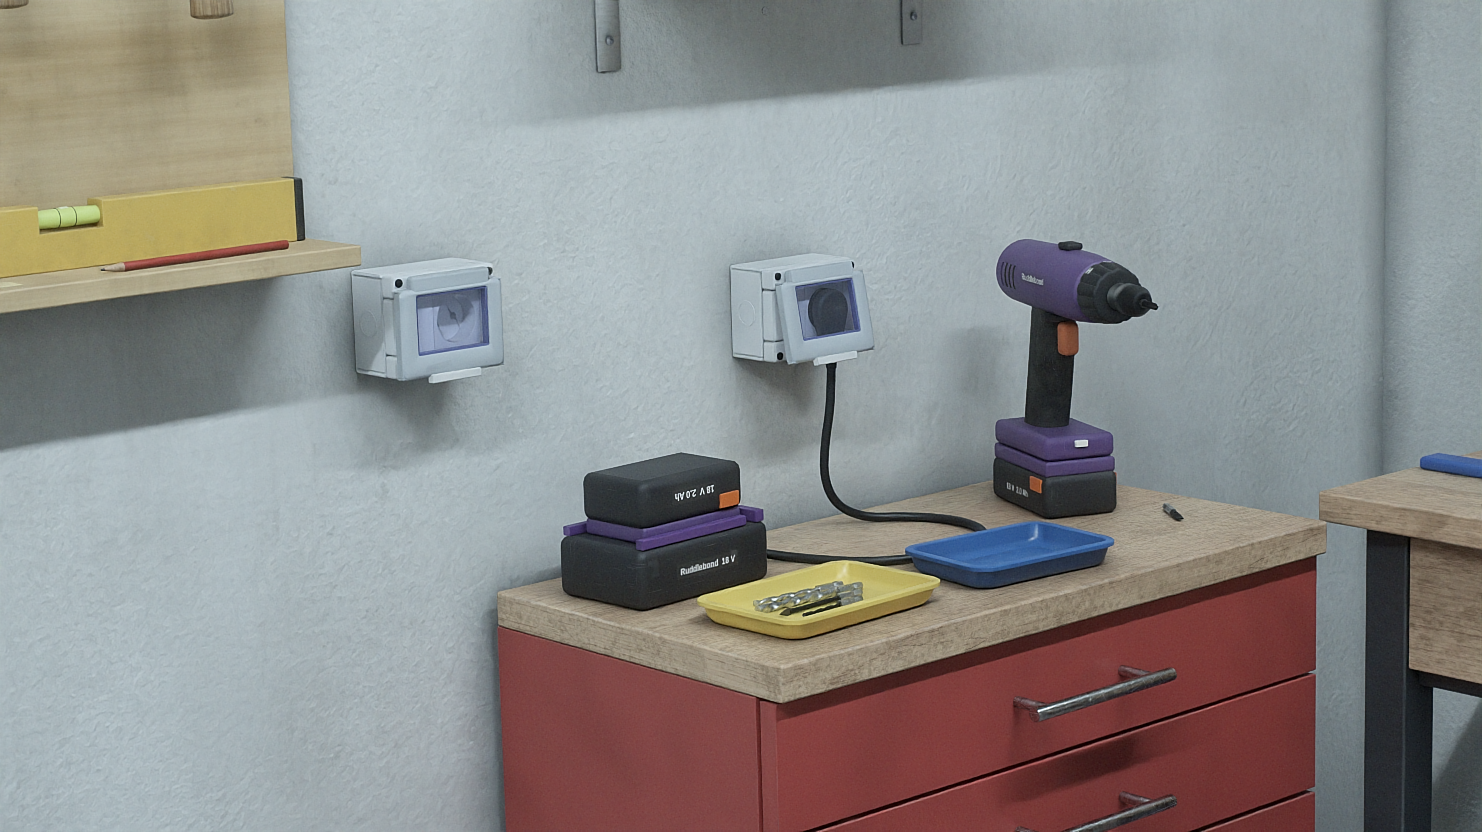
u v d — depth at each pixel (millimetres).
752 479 2748
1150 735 2611
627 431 2643
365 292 2419
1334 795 3393
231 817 2416
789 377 2764
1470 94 3226
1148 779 2616
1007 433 2821
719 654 2346
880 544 2682
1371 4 3270
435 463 2509
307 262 2277
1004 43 2900
